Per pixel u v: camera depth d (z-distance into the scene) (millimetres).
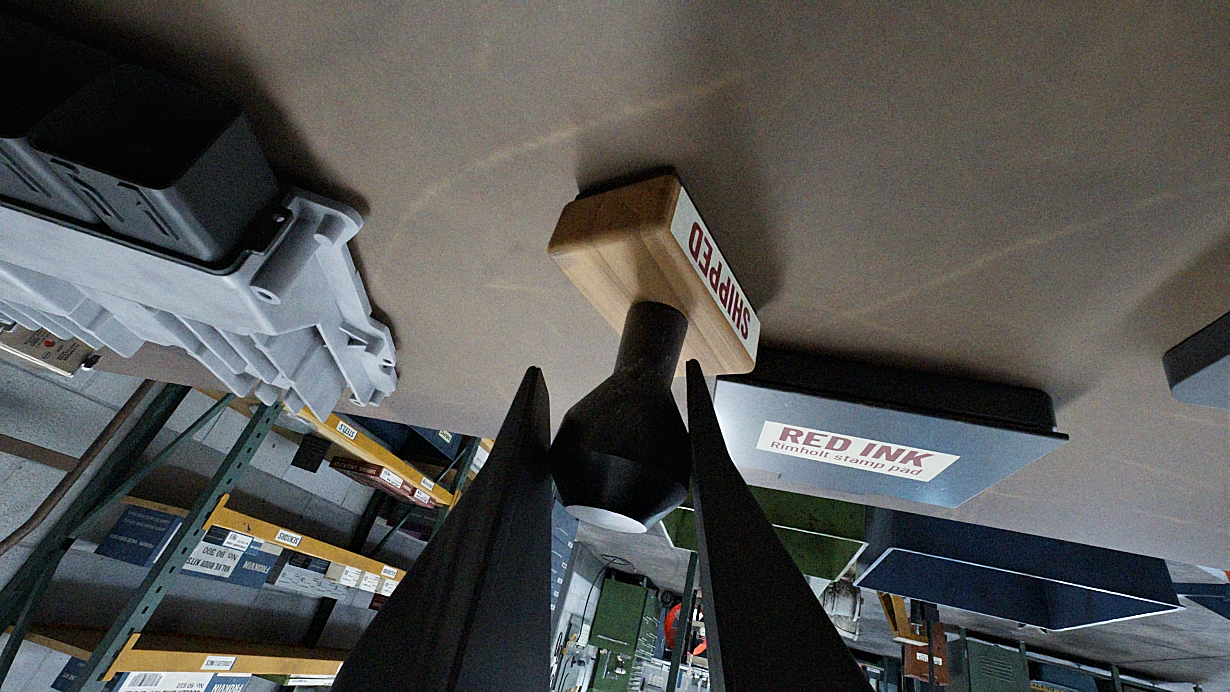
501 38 120
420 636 90
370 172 169
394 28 124
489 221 175
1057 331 155
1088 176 114
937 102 108
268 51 139
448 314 237
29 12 149
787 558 92
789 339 191
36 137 130
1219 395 147
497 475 110
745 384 190
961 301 154
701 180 140
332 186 180
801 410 195
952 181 122
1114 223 122
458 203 171
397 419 399
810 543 1883
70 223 152
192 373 428
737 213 146
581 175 148
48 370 397
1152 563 1227
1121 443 196
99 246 159
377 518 2912
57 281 246
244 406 1982
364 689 85
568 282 194
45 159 130
